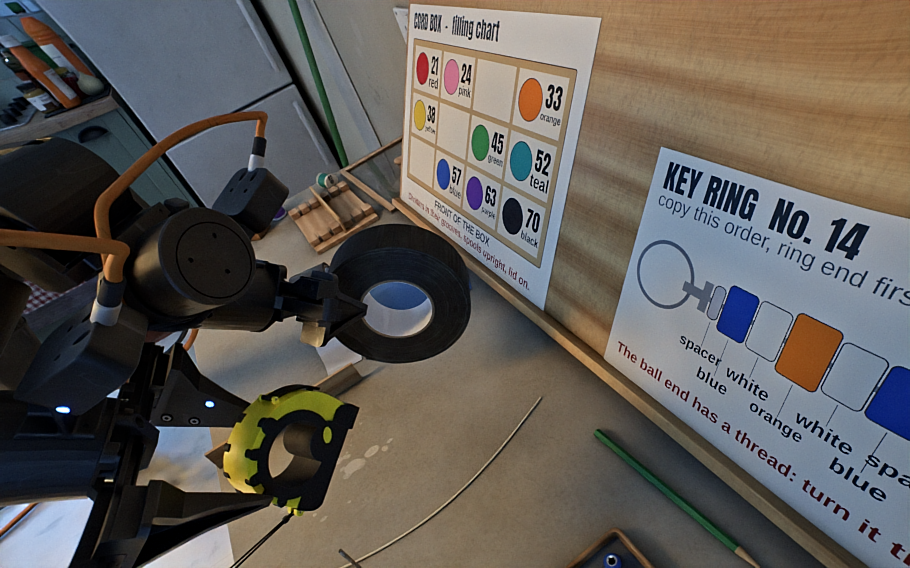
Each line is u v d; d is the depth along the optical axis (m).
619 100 0.462
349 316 0.484
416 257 0.474
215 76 2.065
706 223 0.403
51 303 2.163
